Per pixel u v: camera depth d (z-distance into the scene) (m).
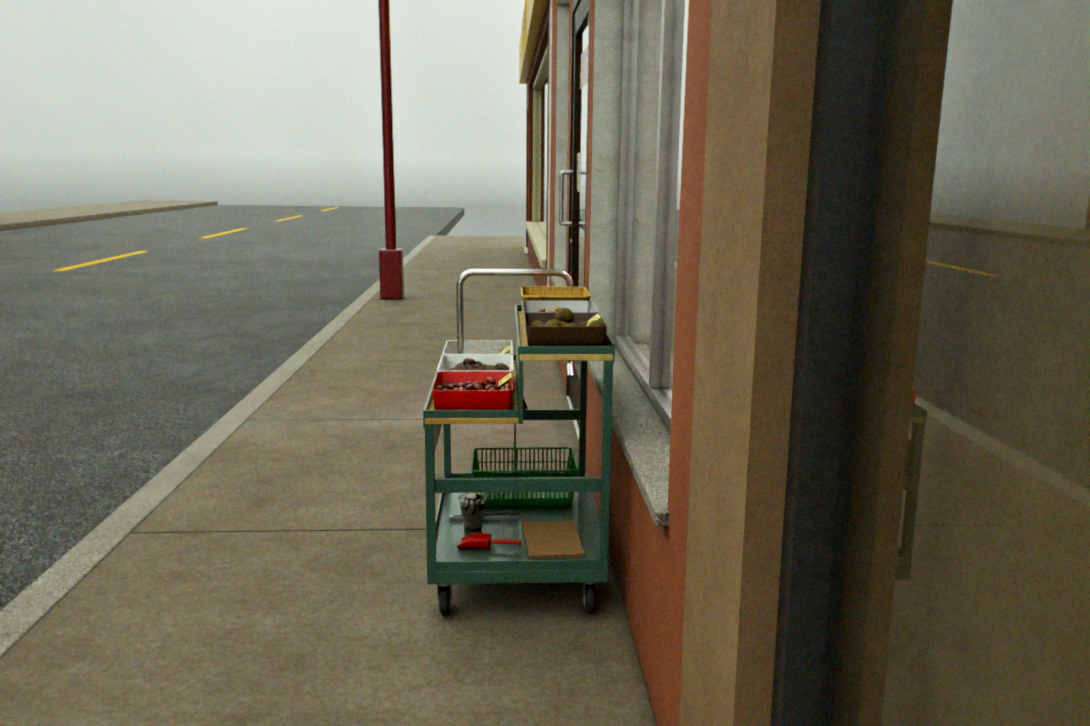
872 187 1.239
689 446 1.796
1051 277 1.117
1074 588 1.074
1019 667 1.188
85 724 2.169
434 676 2.377
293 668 2.410
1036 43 1.152
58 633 2.584
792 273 1.309
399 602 2.777
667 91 2.793
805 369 1.288
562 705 2.255
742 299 1.397
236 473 3.926
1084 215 1.055
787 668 1.387
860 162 1.231
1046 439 1.127
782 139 1.268
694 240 1.750
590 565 2.629
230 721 2.181
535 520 2.996
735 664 1.442
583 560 2.625
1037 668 1.149
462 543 2.752
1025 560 1.173
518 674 2.390
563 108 6.431
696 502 1.731
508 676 2.380
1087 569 1.051
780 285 1.312
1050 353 1.119
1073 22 1.079
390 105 8.822
